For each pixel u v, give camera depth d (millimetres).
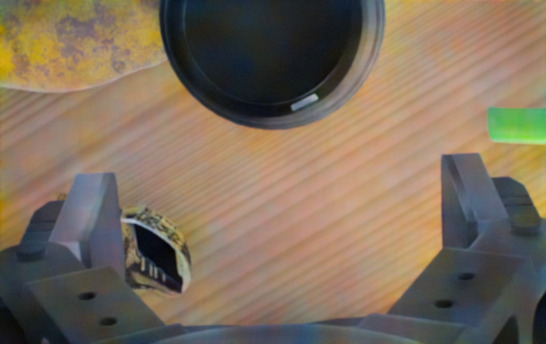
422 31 481
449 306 167
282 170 496
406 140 489
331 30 378
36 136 503
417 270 497
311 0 378
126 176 502
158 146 499
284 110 381
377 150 490
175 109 496
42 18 460
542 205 488
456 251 182
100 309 170
